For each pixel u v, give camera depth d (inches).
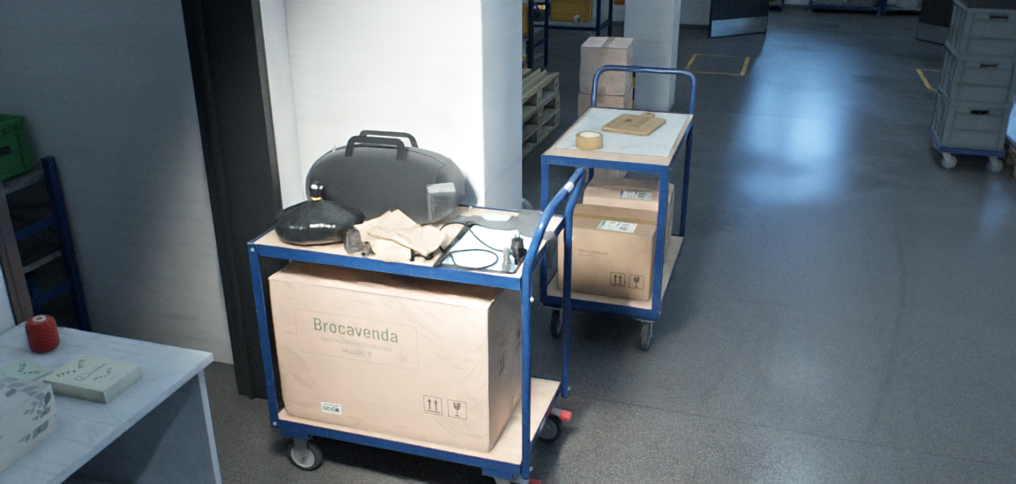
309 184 107.87
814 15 517.45
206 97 114.12
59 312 148.95
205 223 132.46
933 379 137.46
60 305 148.25
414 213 105.18
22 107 134.62
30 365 72.24
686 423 126.18
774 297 164.65
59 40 127.86
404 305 100.72
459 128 114.16
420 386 104.42
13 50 131.05
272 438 122.67
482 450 105.28
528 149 253.05
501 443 107.13
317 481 113.86
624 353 144.96
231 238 121.86
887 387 135.26
